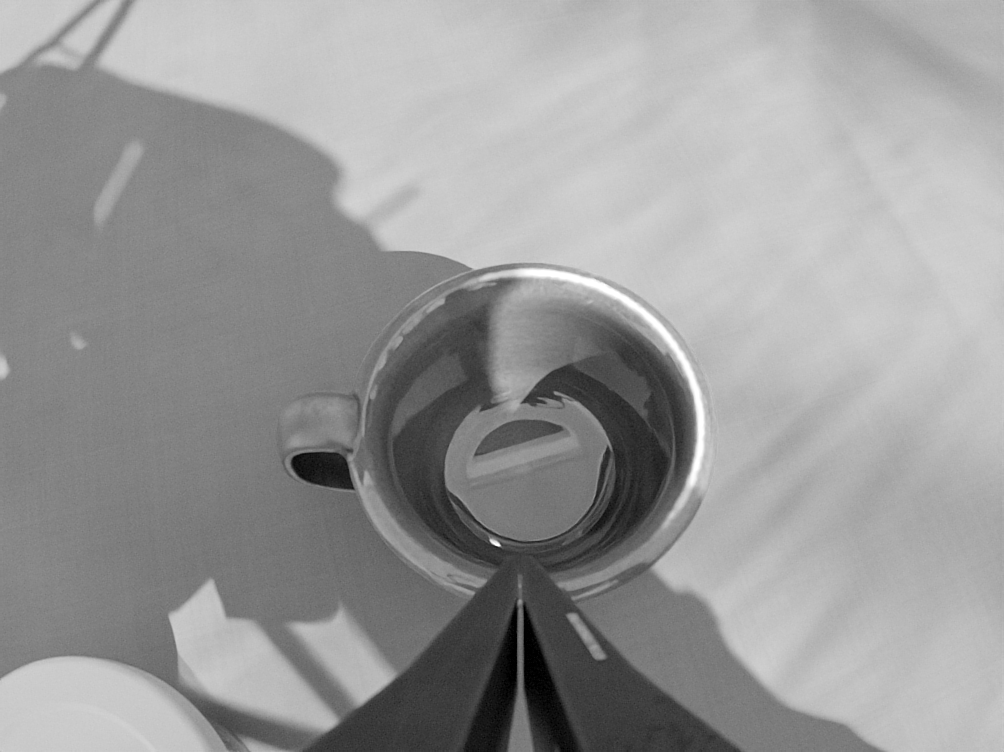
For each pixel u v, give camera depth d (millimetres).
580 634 93
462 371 185
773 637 174
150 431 202
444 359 177
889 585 178
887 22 274
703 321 213
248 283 222
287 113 254
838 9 276
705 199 232
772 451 195
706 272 220
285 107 255
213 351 212
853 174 236
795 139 243
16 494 194
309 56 267
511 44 266
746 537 185
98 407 206
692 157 240
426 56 264
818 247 223
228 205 236
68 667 127
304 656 175
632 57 261
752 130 245
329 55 266
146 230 233
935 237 225
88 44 281
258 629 178
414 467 177
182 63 270
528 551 180
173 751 121
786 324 212
